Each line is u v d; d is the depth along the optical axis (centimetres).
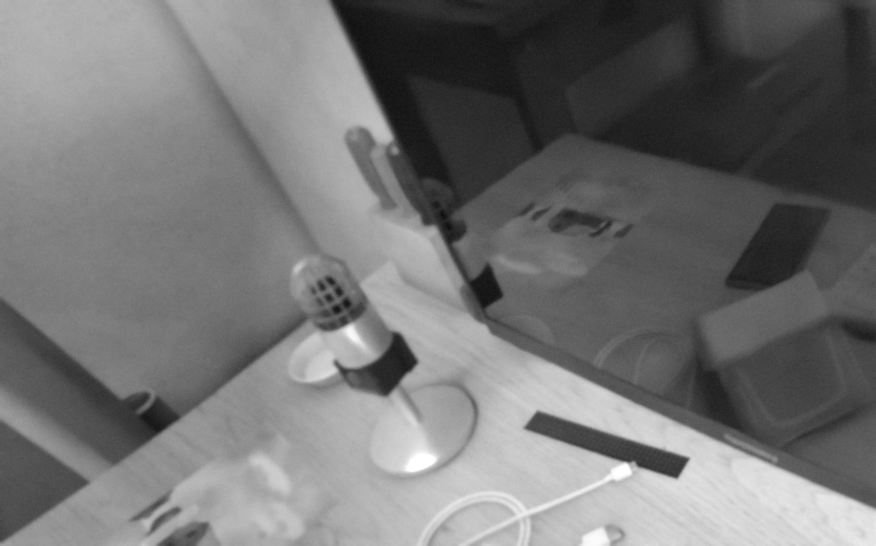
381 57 42.9
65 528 64.8
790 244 35.1
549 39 34.3
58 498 123.1
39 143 109.2
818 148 30.5
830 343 38.4
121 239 122.0
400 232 81.0
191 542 63.0
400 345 65.1
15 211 108.8
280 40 104.0
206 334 138.9
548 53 35.0
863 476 45.3
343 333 59.4
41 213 111.6
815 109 29.3
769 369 42.8
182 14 117.1
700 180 35.4
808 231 34.0
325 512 65.2
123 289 124.1
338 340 59.6
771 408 45.4
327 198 133.8
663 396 51.8
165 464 70.2
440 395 73.5
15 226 109.3
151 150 122.5
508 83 38.1
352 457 70.0
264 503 66.1
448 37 38.2
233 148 134.7
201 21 114.8
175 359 134.7
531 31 34.6
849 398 40.7
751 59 29.3
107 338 123.8
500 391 75.9
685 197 36.7
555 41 34.2
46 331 115.9
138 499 67.0
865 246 32.8
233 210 137.7
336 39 95.2
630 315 46.9
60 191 112.9
